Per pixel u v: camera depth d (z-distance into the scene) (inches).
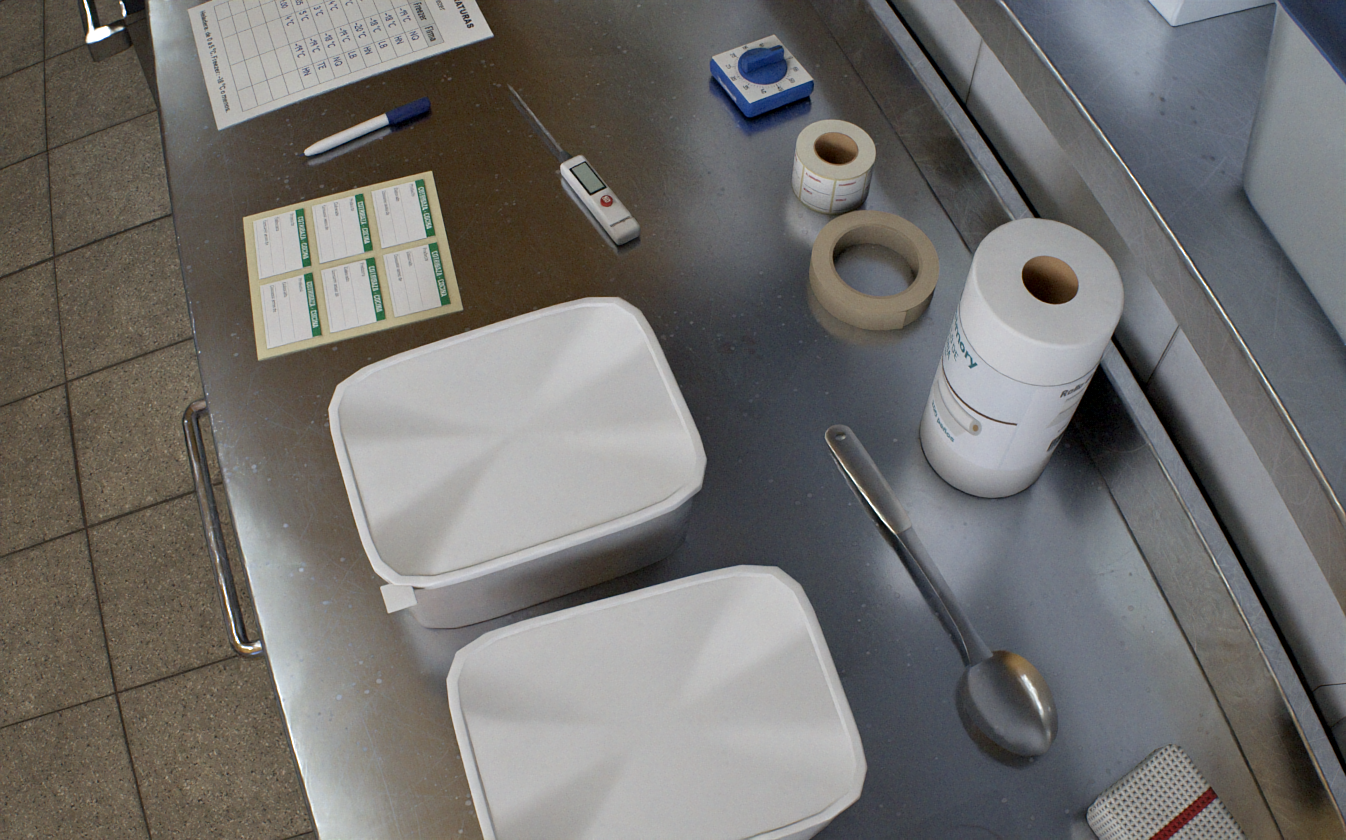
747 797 32.66
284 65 50.80
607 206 46.28
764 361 43.92
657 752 33.24
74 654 74.91
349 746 37.17
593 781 32.83
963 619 38.84
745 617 35.13
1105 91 21.02
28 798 70.03
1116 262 40.92
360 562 40.12
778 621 35.08
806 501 41.38
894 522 40.50
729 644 34.75
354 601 39.47
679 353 44.03
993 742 37.46
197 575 77.88
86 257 90.16
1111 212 21.01
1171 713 37.81
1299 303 18.91
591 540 38.19
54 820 69.47
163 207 92.43
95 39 59.87
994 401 36.87
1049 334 34.10
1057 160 42.43
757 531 40.85
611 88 50.07
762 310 44.94
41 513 79.68
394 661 38.54
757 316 44.81
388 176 47.80
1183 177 20.11
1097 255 35.47
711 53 51.12
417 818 36.15
